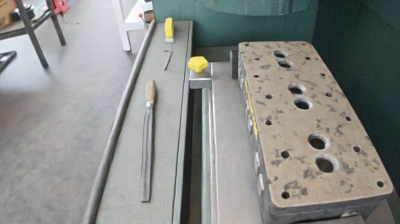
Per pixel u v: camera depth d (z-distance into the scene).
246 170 0.442
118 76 1.625
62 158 1.148
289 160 0.324
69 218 0.914
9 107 1.507
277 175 0.309
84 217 0.437
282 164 0.320
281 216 0.294
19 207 0.951
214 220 0.415
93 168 1.094
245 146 0.482
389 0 0.532
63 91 1.568
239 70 0.547
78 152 1.170
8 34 1.623
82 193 0.999
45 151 1.189
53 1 2.827
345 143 0.332
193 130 0.795
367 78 0.695
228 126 0.525
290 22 1.075
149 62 0.848
